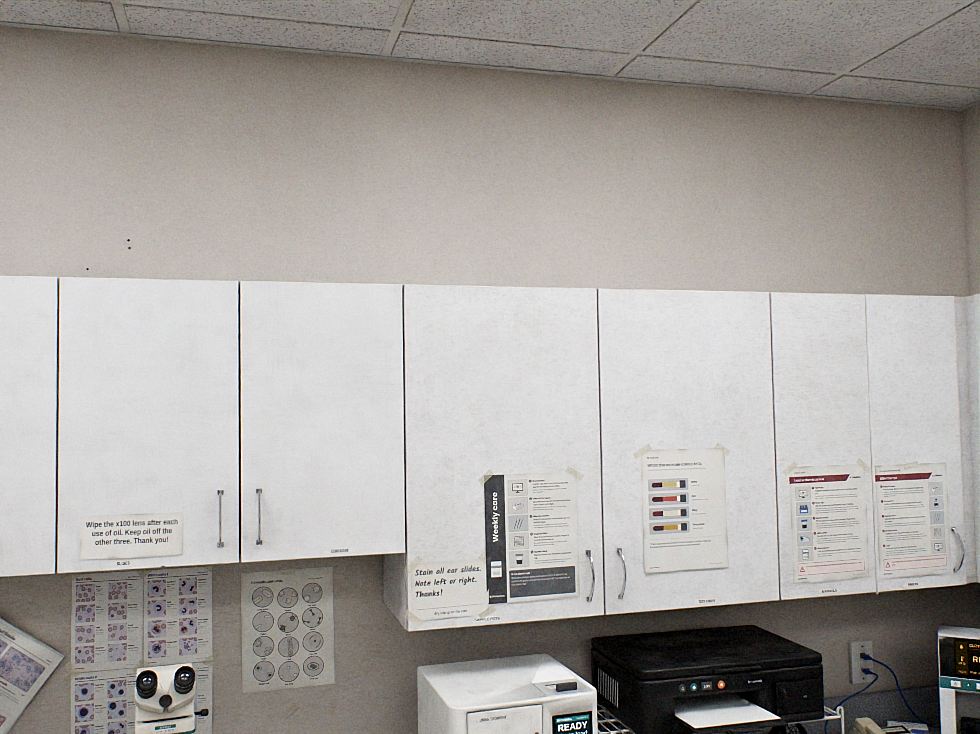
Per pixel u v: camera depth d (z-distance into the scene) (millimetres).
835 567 2210
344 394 1911
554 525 2021
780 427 2192
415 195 2310
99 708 2045
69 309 1775
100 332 1788
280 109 2229
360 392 1921
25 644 1995
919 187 2736
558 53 2276
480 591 1967
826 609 2570
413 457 1944
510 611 1984
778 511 2178
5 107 2061
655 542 2083
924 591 2663
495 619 1973
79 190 2094
